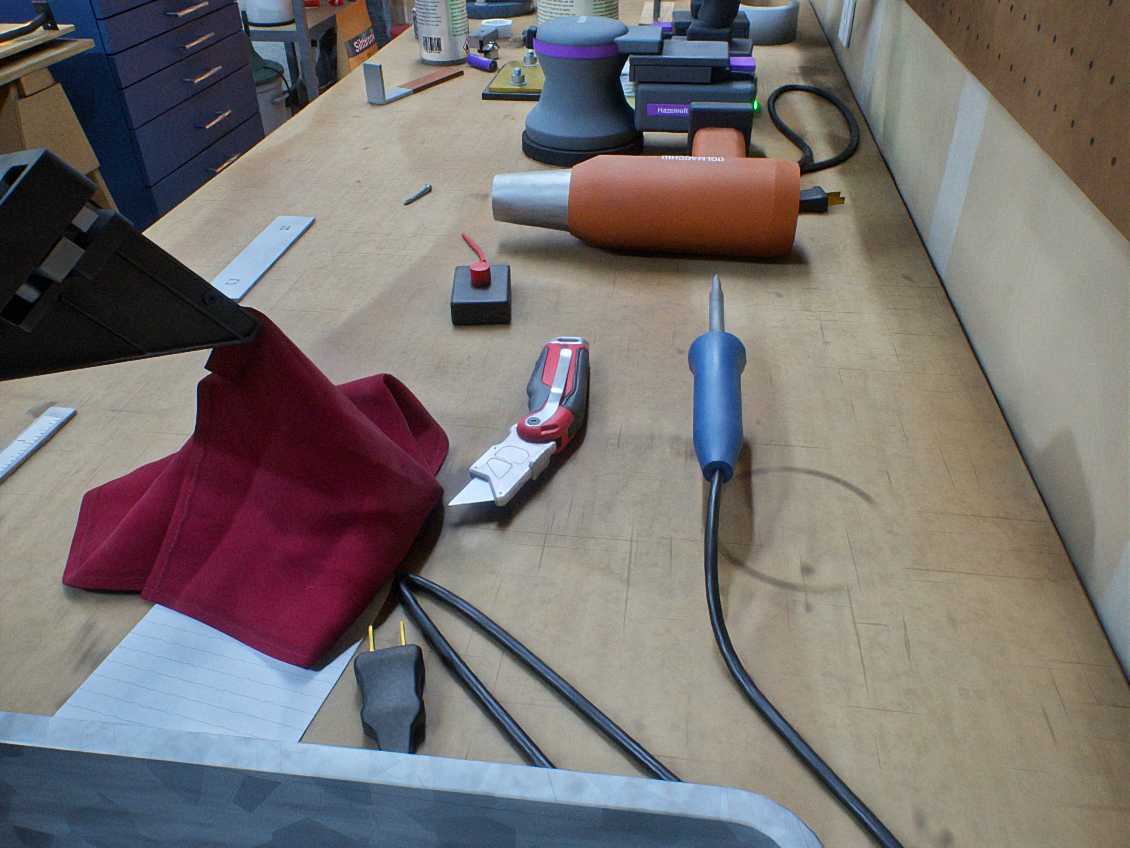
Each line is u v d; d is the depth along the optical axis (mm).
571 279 660
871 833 304
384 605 395
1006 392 518
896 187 823
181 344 361
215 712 349
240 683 361
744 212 642
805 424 506
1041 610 389
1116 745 334
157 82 2340
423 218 758
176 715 348
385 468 394
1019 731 339
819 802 316
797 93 1063
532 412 482
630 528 435
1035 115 446
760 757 331
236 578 392
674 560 417
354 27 3544
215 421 398
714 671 364
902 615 388
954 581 404
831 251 696
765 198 638
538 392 498
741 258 687
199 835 217
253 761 202
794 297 633
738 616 388
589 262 684
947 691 355
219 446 399
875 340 582
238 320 375
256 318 378
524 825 199
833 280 655
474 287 611
